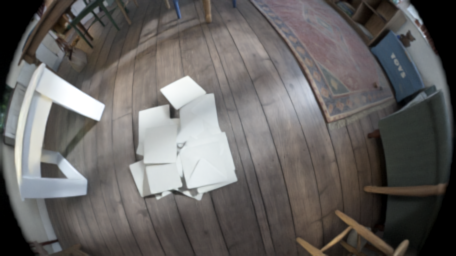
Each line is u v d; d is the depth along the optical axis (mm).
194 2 821
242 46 680
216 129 571
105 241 449
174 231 492
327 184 525
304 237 473
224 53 668
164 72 649
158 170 502
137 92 629
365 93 622
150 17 797
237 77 634
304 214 500
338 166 540
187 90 591
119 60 693
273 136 575
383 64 665
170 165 498
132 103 617
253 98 610
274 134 576
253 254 465
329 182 526
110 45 748
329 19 807
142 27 766
